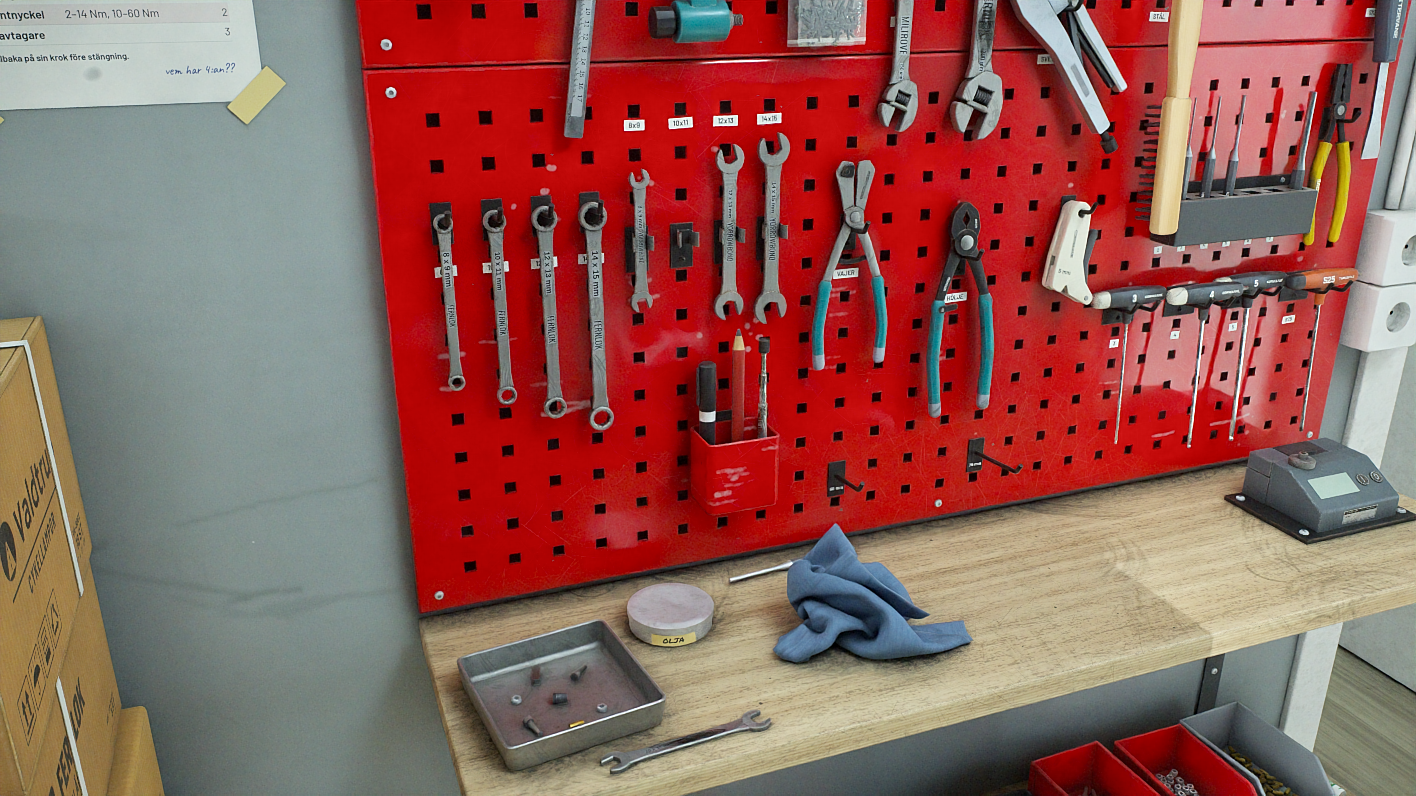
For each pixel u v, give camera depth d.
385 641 1.092
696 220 1.042
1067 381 1.269
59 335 0.897
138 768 0.938
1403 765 2.278
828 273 1.095
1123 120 1.177
